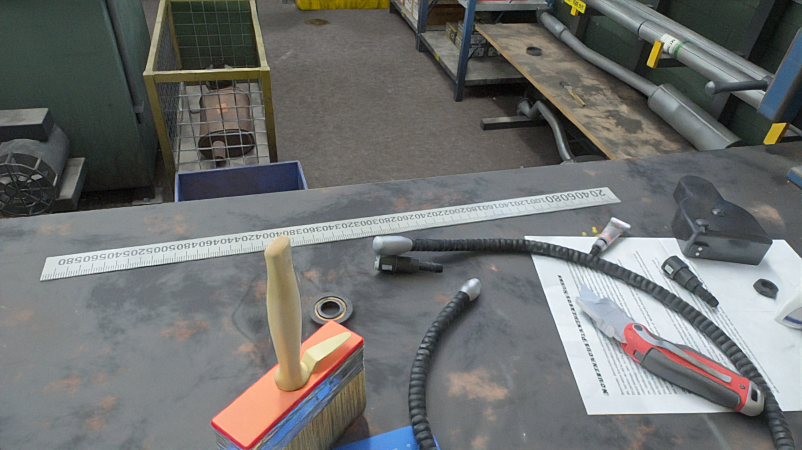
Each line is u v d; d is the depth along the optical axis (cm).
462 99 287.9
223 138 201.3
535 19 285.6
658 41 151.6
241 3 239.8
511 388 42.2
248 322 45.3
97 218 54.2
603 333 47.3
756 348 47.3
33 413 37.6
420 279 50.9
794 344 48.0
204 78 171.2
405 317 47.1
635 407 41.7
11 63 158.5
